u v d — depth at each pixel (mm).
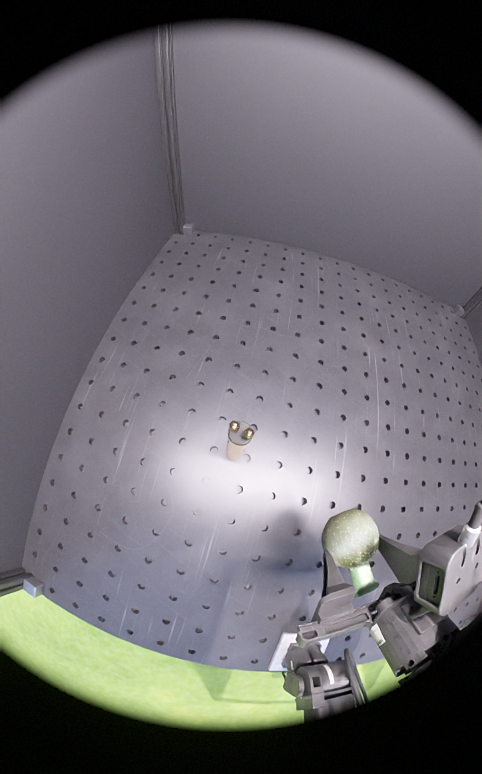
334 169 376
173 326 466
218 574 271
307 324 478
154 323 469
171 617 230
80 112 155
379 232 475
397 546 155
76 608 214
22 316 237
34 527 273
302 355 442
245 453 359
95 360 428
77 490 316
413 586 100
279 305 499
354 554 162
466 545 60
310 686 93
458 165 214
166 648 198
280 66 185
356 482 335
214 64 198
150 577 262
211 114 317
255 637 215
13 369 240
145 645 197
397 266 538
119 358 431
